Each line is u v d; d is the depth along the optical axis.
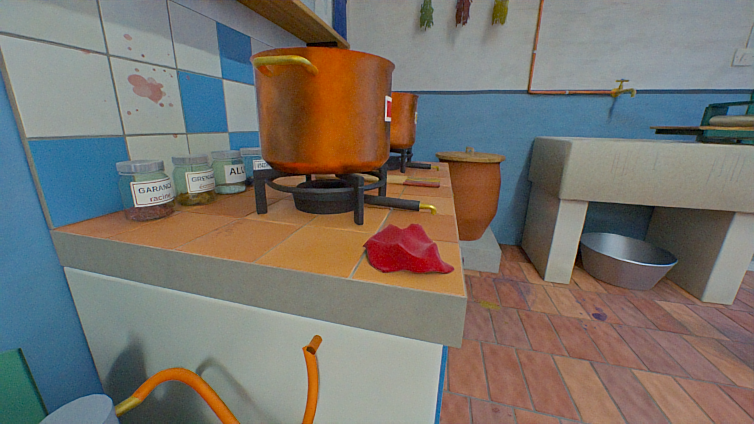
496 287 1.345
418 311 0.309
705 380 0.847
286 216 0.531
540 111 1.602
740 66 1.330
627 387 0.824
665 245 1.469
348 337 0.344
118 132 0.528
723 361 0.917
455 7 1.577
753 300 1.253
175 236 0.429
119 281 0.435
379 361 0.341
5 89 0.392
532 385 0.831
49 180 0.437
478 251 1.462
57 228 0.452
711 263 1.211
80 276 0.459
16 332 0.421
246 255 0.372
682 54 1.376
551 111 1.588
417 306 0.307
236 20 0.818
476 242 1.530
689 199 1.115
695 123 1.432
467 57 1.627
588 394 0.803
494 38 1.568
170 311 0.420
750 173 1.042
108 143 0.513
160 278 0.407
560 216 1.303
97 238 0.421
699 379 0.851
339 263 0.354
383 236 0.381
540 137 1.550
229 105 0.800
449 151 1.705
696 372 0.875
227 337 0.402
